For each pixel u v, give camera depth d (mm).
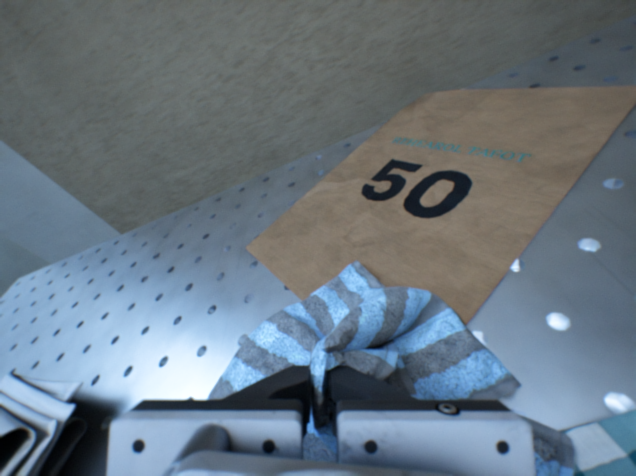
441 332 193
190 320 343
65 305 501
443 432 63
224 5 418
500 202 275
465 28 453
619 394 160
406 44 464
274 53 462
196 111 517
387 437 63
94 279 523
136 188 620
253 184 520
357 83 500
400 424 63
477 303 220
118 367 338
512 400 175
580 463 139
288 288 311
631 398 156
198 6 417
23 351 453
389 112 538
